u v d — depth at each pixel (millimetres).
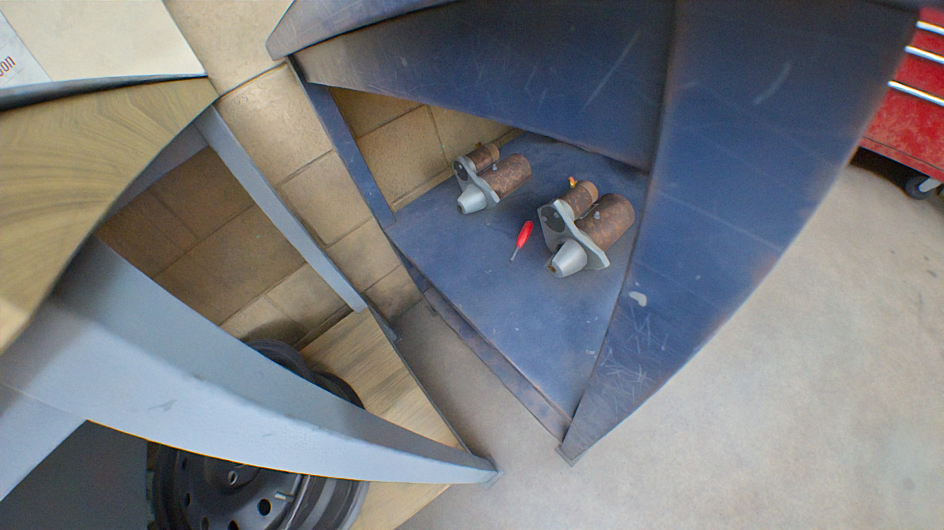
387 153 688
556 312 455
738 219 58
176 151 374
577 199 459
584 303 453
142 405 70
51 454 271
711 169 58
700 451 541
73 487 275
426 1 70
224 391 91
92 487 307
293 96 497
